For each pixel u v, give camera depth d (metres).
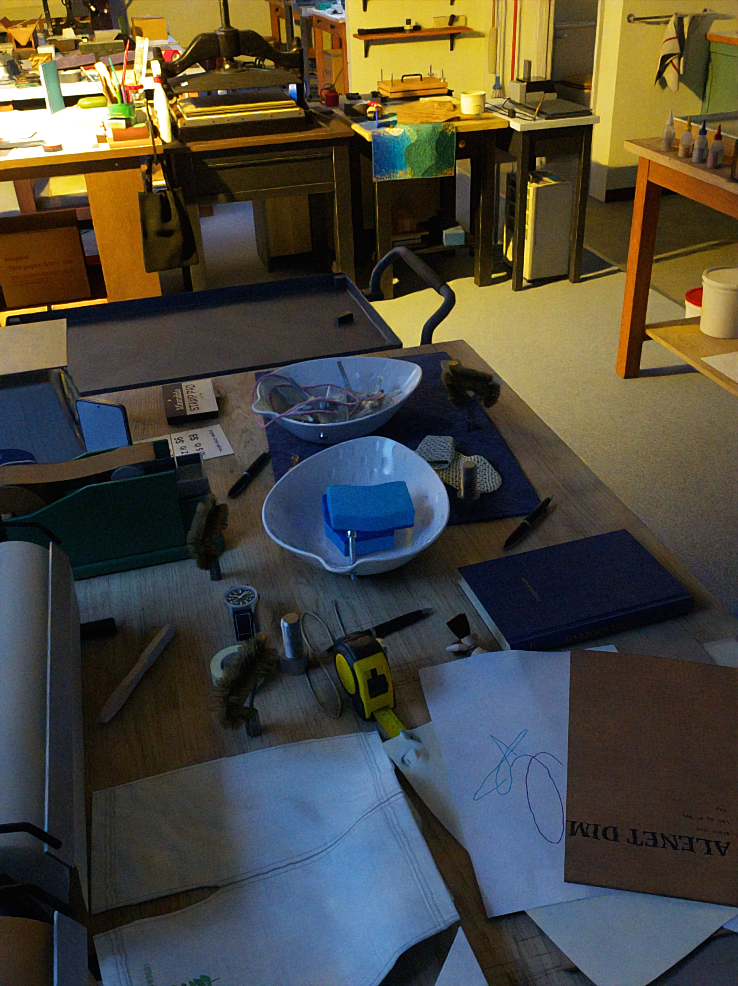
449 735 0.878
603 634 1.003
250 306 2.058
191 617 1.054
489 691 0.924
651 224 3.236
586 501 1.228
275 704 0.933
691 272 4.522
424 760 0.848
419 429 1.406
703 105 5.472
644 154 3.059
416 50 6.803
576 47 6.923
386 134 3.920
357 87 6.817
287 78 3.817
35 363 1.238
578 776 0.828
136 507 1.099
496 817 0.799
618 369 3.563
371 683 0.886
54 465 1.108
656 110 5.429
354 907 0.726
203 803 0.829
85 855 0.725
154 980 0.683
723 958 0.690
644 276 3.334
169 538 1.133
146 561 1.134
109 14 8.778
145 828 0.808
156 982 0.682
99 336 1.942
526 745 0.865
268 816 0.814
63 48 6.326
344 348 1.840
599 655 0.962
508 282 4.500
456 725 0.889
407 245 4.368
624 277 4.498
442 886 0.715
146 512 1.106
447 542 1.160
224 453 1.372
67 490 1.151
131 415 1.492
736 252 4.751
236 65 3.864
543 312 4.152
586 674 0.938
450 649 0.971
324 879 0.755
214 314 2.025
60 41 6.300
